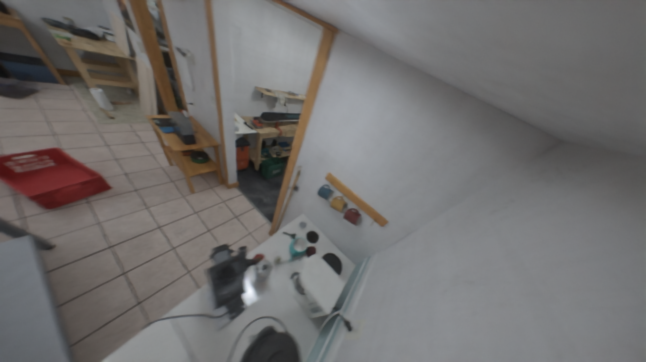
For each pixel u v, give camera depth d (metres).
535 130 0.427
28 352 0.770
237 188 2.231
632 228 0.207
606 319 0.175
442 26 0.215
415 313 0.398
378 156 0.719
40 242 1.098
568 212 0.281
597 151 0.316
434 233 0.595
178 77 1.670
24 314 0.834
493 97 0.378
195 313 0.661
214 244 1.621
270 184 2.556
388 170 0.717
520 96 0.291
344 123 0.754
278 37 1.919
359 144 0.751
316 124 0.855
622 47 0.116
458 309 0.317
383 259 0.819
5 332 0.781
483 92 0.383
